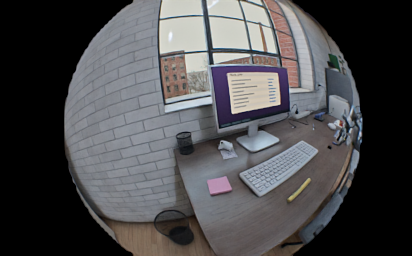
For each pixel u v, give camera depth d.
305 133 0.758
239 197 0.416
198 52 0.873
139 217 0.879
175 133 0.788
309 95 1.161
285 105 0.728
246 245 0.229
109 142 0.640
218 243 0.251
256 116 0.667
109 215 0.745
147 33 0.532
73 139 0.468
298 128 0.843
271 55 1.077
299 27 0.887
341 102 0.833
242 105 0.624
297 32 0.980
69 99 0.352
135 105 0.653
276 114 0.716
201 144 0.804
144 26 0.501
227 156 0.661
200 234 0.854
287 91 0.712
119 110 0.621
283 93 0.702
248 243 0.235
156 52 0.601
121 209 0.788
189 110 0.776
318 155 0.517
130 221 0.858
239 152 0.683
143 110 0.679
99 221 0.397
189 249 0.681
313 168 0.449
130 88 0.612
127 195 0.780
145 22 0.490
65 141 0.368
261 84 0.635
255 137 0.784
